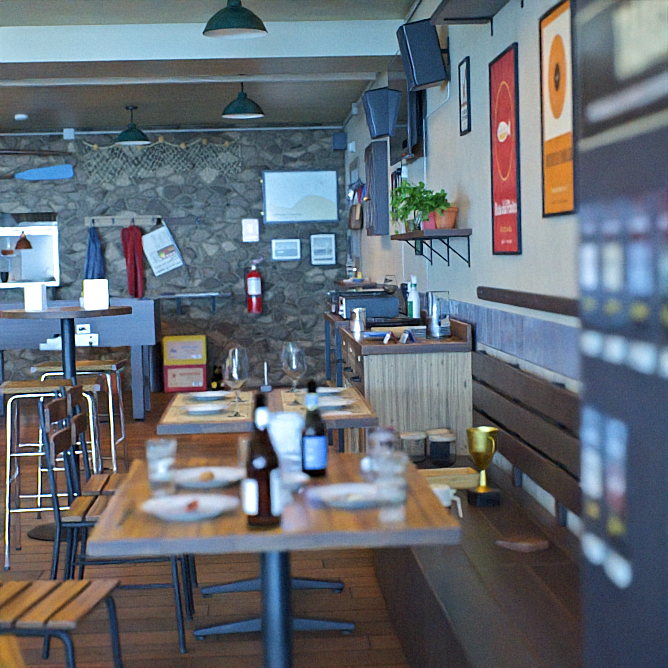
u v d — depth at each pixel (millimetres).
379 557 5135
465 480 4600
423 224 5863
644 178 1509
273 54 7746
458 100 5807
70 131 13020
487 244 5185
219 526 2627
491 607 3081
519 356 4612
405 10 7488
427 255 7030
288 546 2547
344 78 9464
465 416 5527
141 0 6991
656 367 1485
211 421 4312
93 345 10580
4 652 2847
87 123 12680
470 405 5526
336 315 7752
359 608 4866
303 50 7754
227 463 3426
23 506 7084
